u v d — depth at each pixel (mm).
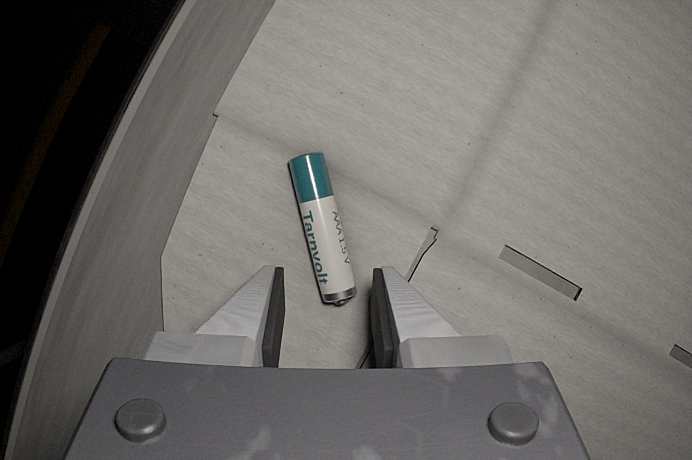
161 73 158
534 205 155
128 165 160
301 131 155
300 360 159
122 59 1043
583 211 155
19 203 1065
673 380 157
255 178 156
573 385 157
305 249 157
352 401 60
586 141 153
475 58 153
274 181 156
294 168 147
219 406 58
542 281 159
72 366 164
